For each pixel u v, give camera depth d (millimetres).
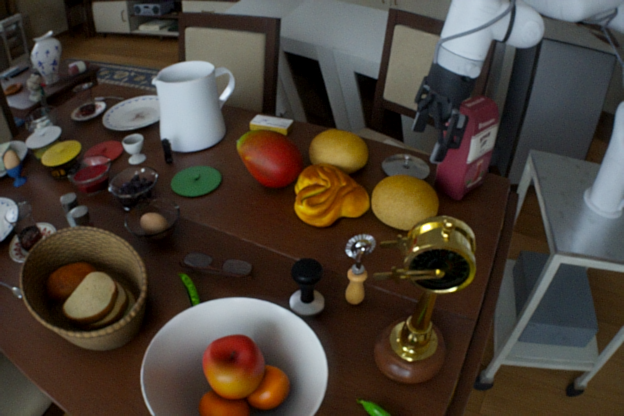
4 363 832
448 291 475
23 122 2532
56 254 686
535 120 1832
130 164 974
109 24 4109
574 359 1155
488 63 1276
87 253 709
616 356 1373
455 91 633
